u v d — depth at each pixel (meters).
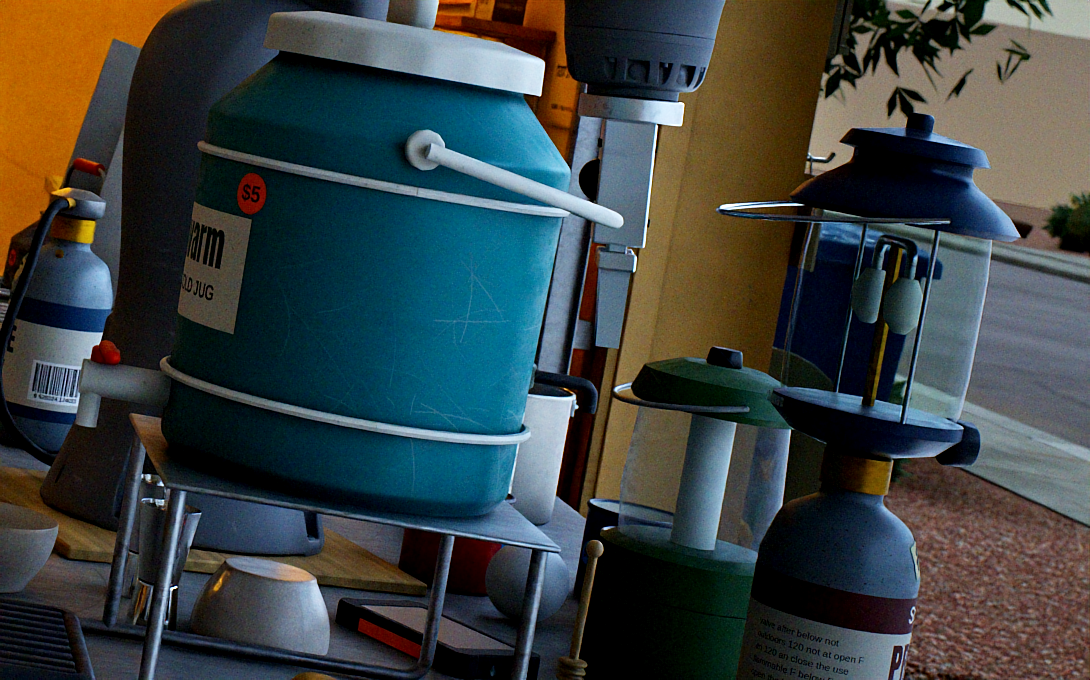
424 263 1.632
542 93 4.854
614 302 1.905
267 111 1.668
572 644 1.942
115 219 2.803
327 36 1.669
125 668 1.789
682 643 1.965
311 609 1.917
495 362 1.665
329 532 2.371
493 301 1.654
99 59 7.510
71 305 2.576
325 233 1.636
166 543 1.621
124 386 1.728
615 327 1.909
